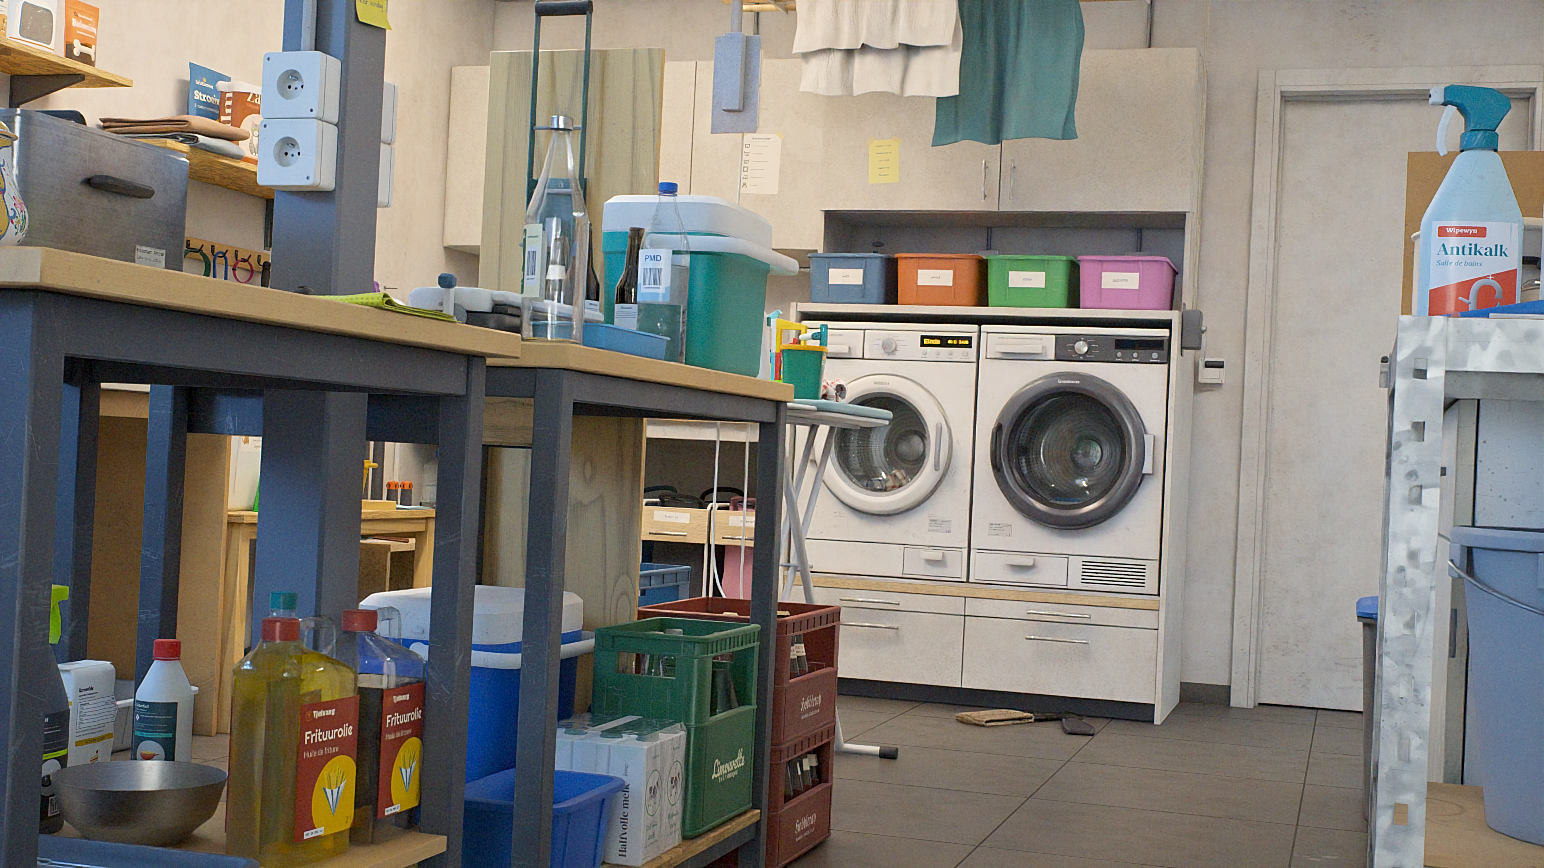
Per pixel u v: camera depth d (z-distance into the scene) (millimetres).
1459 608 1864
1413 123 6190
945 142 5492
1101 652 5718
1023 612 5796
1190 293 6024
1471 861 1451
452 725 2159
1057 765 4775
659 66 3397
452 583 2163
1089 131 6025
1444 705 1888
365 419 2409
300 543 2330
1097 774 4662
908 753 4855
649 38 6936
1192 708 6105
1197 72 5945
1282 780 4708
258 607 2346
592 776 2721
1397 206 6198
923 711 5705
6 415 1454
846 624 5926
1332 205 6262
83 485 2341
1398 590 1435
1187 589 6273
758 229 3142
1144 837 3874
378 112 2408
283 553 2337
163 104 5205
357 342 1925
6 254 1422
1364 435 6210
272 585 2340
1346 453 6226
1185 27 6327
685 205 2970
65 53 4589
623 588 3390
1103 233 6394
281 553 2338
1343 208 6251
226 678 4641
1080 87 6038
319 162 2292
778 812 3345
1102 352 5753
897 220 6455
